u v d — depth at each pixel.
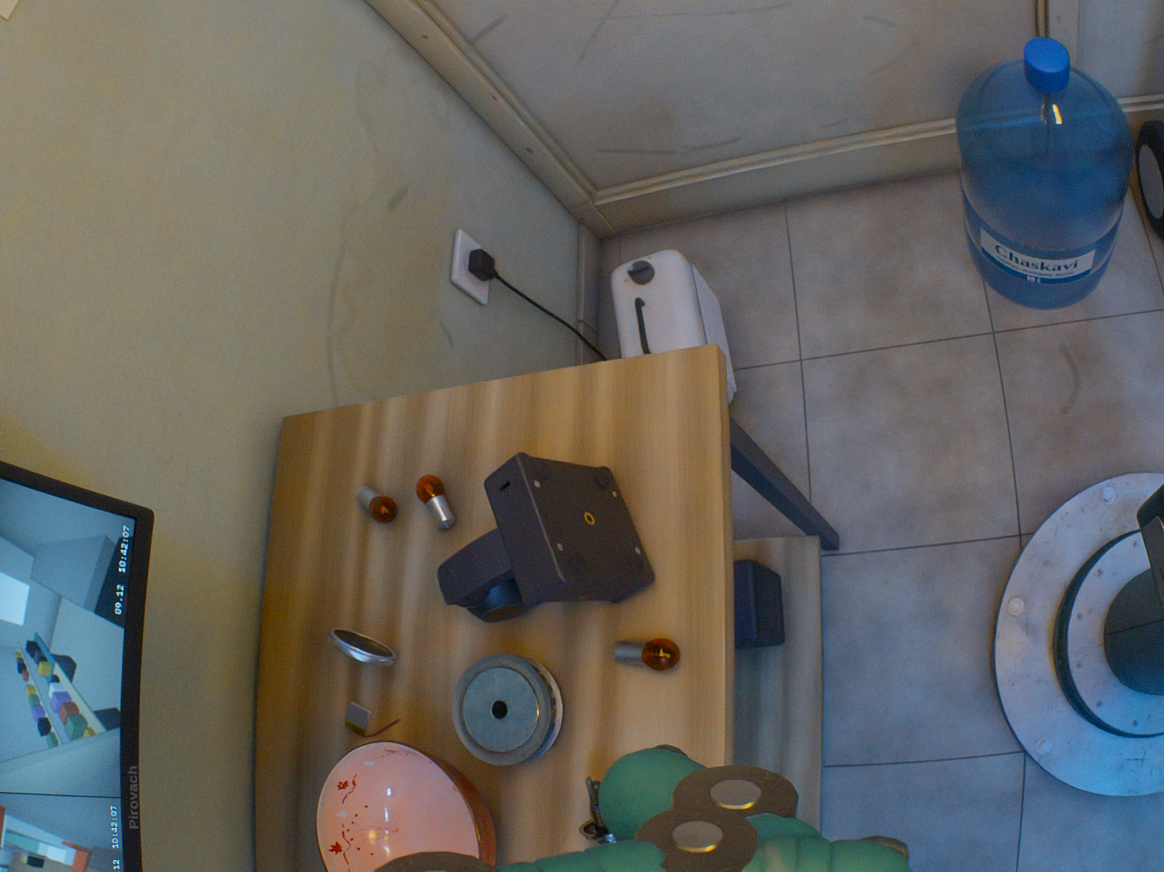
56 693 0.413
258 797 0.644
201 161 0.710
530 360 1.281
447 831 0.540
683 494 0.553
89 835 0.404
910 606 1.119
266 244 0.787
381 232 0.969
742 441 0.700
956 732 1.025
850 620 1.155
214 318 0.715
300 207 0.839
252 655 0.702
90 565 0.459
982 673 1.035
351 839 0.537
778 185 1.382
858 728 1.097
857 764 1.079
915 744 1.049
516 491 0.498
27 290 0.527
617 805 0.128
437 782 0.550
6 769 0.363
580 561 0.480
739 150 1.327
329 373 0.858
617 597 0.538
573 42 1.093
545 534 0.478
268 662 0.682
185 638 0.635
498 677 0.539
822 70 1.114
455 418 0.663
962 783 0.994
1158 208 0.994
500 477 0.510
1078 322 1.107
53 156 0.550
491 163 1.243
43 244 0.543
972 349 1.184
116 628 0.469
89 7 0.573
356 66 0.948
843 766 1.088
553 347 1.361
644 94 1.201
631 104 1.226
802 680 1.014
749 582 0.927
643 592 0.545
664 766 0.129
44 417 0.536
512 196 1.294
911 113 1.185
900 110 1.182
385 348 0.952
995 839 0.938
